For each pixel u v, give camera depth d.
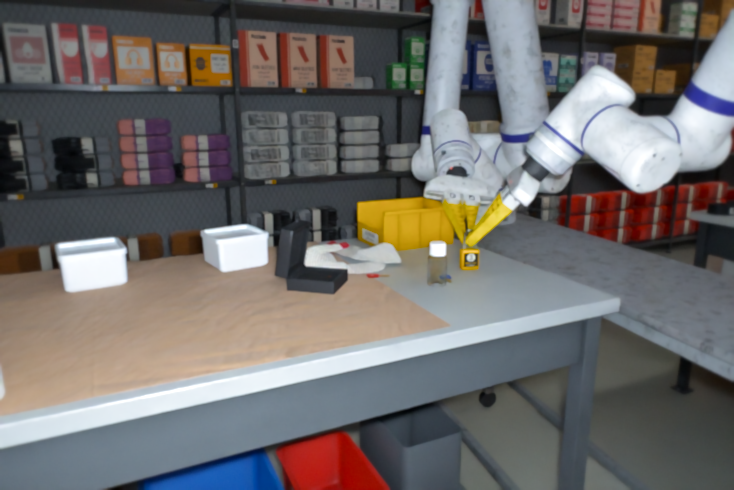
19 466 0.631
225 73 2.780
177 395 0.664
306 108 3.471
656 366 2.569
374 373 0.819
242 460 1.386
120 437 0.674
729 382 2.415
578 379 1.023
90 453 0.663
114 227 3.130
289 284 1.016
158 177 2.758
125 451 0.681
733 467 1.839
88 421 0.624
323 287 0.999
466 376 0.901
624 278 1.169
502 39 1.428
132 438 0.681
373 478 1.311
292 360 0.737
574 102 0.994
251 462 1.397
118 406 0.636
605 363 2.601
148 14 2.979
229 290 1.026
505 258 1.245
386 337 0.809
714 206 2.131
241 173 2.911
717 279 1.160
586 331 0.993
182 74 2.704
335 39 2.994
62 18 2.814
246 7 2.827
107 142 2.643
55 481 0.652
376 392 0.828
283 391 0.759
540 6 3.533
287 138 3.019
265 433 0.761
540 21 3.556
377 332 0.828
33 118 2.851
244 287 1.043
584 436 1.052
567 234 1.589
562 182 1.591
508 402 2.256
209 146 2.830
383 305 0.943
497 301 0.964
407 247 1.325
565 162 1.027
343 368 0.758
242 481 1.394
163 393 0.656
